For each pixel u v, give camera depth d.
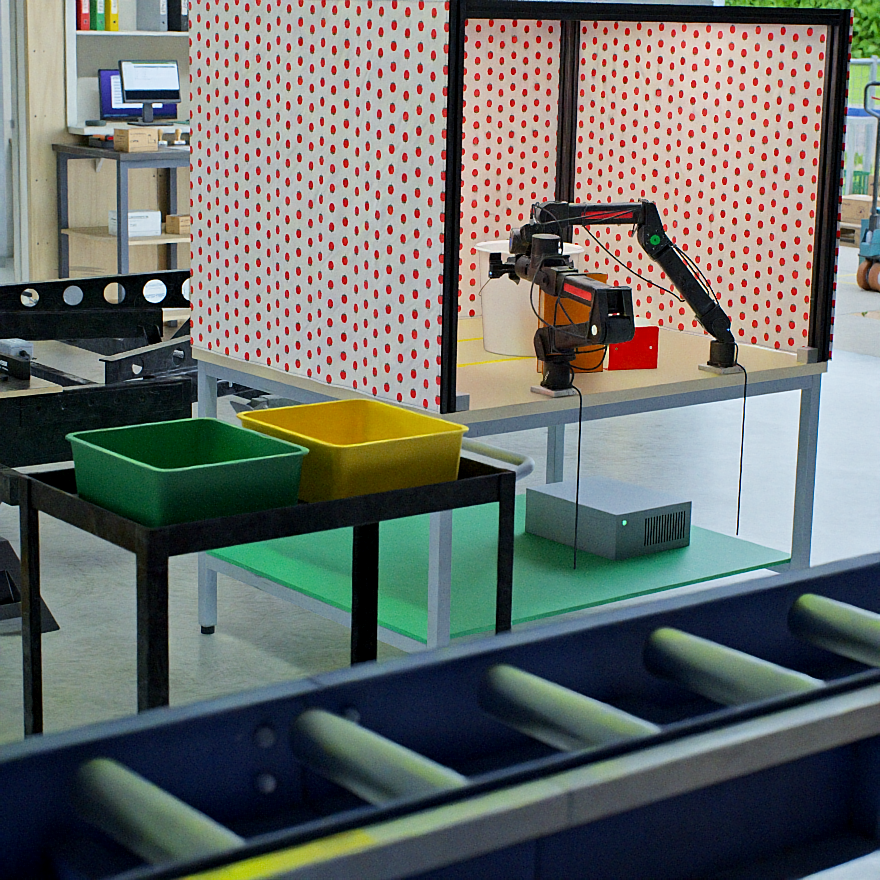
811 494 5.127
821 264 4.993
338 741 1.690
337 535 5.297
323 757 1.697
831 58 4.905
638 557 5.151
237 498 3.087
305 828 1.409
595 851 1.590
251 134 4.728
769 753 1.646
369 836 1.417
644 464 7.252
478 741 1.931
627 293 4.311
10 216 12.544
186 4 12.702
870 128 18.098
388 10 4.265
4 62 12.336
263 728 1.766
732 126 5.234
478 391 4.558
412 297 4.318
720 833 1.678
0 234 12.034
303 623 5.302
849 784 1.773
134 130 9.122
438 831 1.436
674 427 7.909
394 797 1.619
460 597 4.767
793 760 1.720
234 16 4.724
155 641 2.967
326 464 3.220
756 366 4.963
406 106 4.259
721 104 5.256
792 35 5.040
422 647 4.460
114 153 9.050
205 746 1.735
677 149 5.396
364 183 4.403
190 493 3.031
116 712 4.610
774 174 5.141
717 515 6.541
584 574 4.985
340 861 1.385
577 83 5.659
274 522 3.066
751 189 5.211
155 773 1.709
